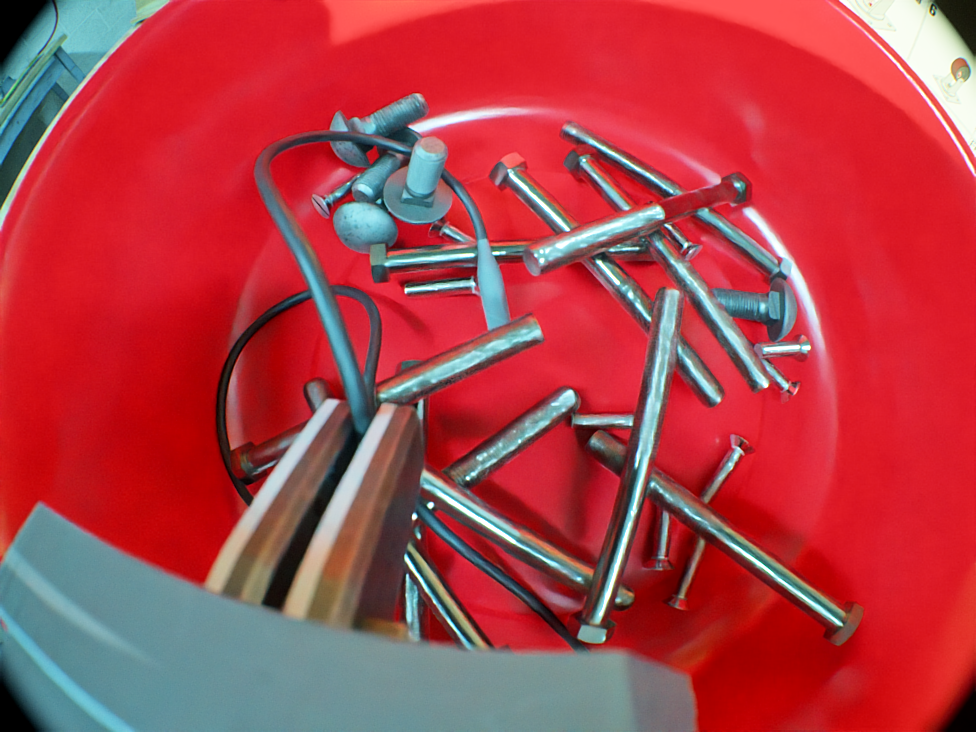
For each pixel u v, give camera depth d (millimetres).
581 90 196
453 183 168
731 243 184
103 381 107
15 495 58
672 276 168
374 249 168
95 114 75
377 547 63
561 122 210
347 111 177
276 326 192
